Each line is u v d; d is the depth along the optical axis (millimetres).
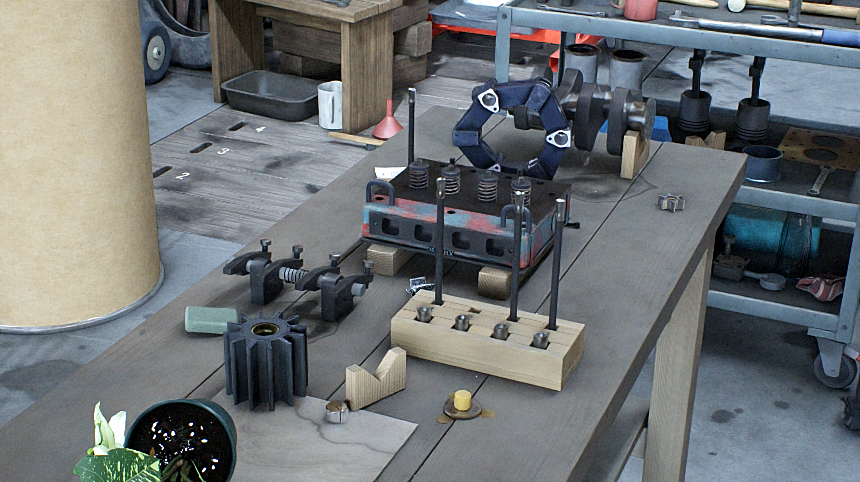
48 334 3162
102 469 1052
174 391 1443
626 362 1521
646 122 2041
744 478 2659
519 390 1458
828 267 3164
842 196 2864
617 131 2025
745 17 2936
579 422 1400
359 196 1974
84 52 2939
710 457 2727
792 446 2772
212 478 1218
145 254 3296
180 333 1566
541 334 1469
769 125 3295
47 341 3130
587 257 1787
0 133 2939
